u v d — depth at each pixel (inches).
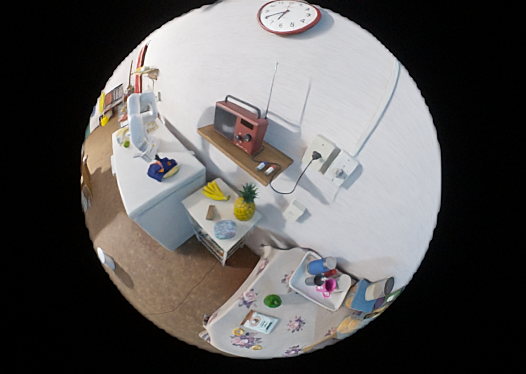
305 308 20.27
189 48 22.06
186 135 42.73
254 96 20.79
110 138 71.16
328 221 23.90
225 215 30.39
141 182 25.37
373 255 19.72
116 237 35.88
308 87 15.23
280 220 32.85
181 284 37.84
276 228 35.70
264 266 30.22
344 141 16.00
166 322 20.09
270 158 21.03
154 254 41.47
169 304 29.05
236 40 15.97
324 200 22.43
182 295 34.64
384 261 18.02
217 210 30.65
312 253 29.48
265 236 41.85
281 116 19.96
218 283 43.23
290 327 16.46
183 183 30.29
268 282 23.71
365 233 19.48
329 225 24.16
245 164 18.72
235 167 33.53
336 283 23.52
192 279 41.01
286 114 19.29
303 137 19.55
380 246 17.97
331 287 22.39
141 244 41.38
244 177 33.22
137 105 17.43
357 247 21.83
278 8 7.77
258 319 17.04
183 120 39.50
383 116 11.00
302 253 29.72
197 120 34.29
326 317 18.19
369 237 19.16
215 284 42.58
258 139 18.64
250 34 14.17
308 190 23.62
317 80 14.00
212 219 28.85
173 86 34.41
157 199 25.34
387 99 9.32
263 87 18.99
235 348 9.99
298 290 22.66
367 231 19.06
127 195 21.87
